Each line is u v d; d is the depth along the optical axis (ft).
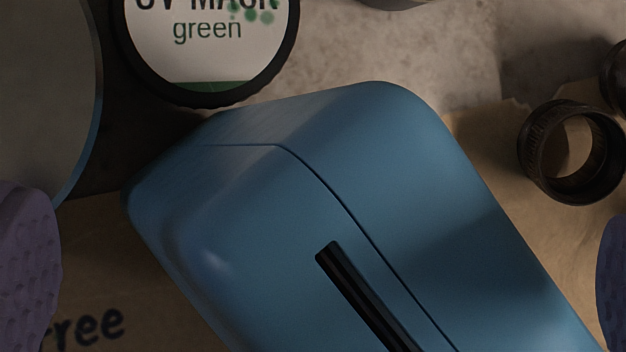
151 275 0.649
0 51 0.486
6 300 0.259
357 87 0.384
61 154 0.500
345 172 0.346
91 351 0.604
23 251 0.284
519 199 0.872
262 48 0.674
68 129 0.506
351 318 0.333
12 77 0.488
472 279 0.368
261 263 0.317
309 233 0.330
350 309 0.333
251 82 0.665
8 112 0.483
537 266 0.395
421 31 0.842
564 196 0.830
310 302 0.324
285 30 0.688
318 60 0.777
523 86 0.901
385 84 0.385
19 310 0.276
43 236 0.308
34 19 0.503
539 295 0.387
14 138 0.483
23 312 0.279
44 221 0.309
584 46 0.954
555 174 0.902
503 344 0.371
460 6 0.872
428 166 0.365
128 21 0.611
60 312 0.595
